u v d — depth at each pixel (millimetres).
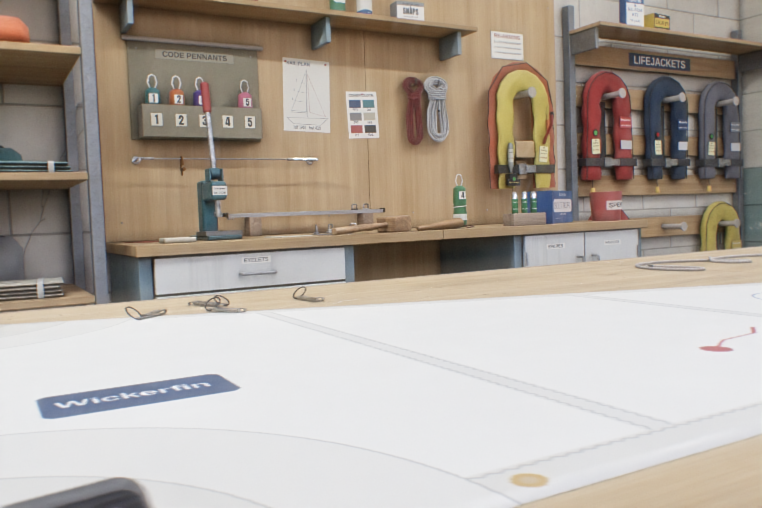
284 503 315
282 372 583
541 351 630
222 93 2809
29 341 791
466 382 526
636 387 493
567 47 3667
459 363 593
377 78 3152
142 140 2674
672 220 4100
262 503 316
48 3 2528
